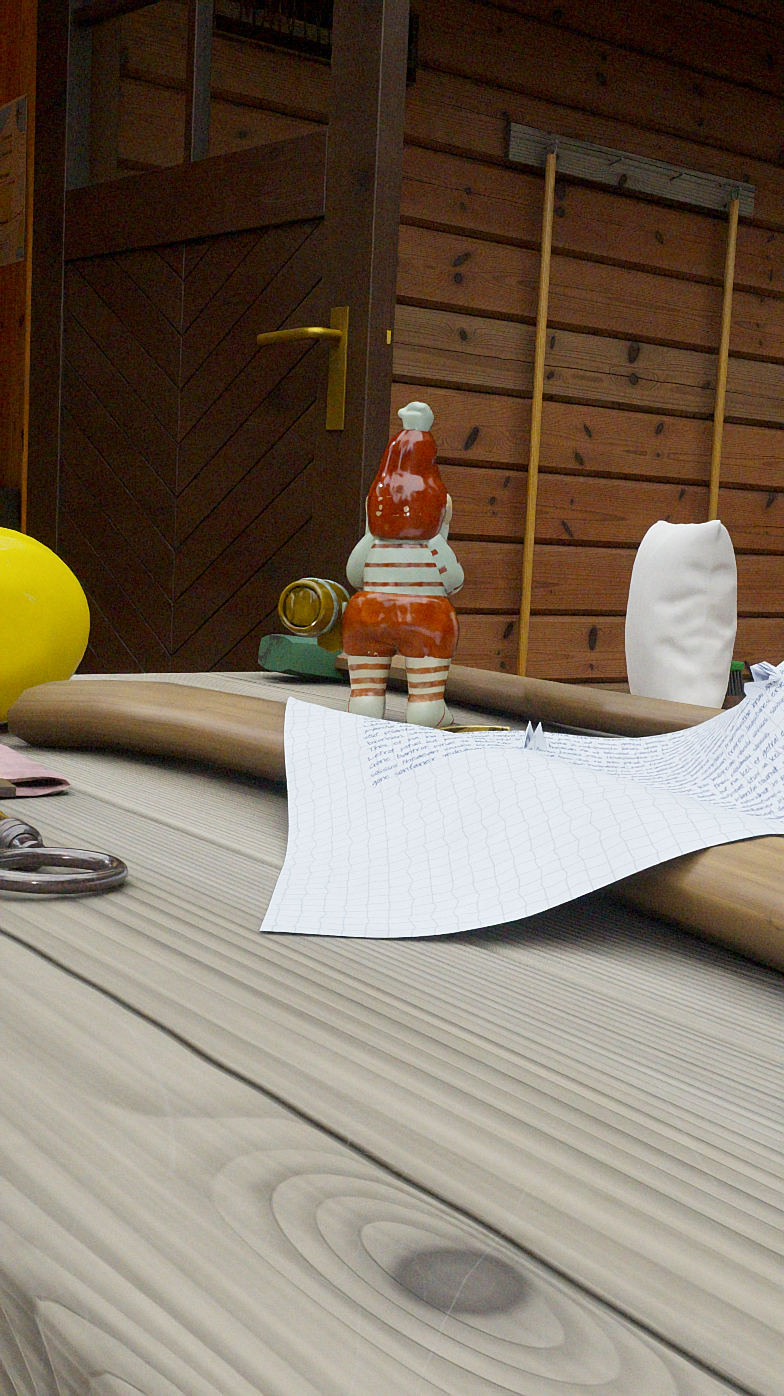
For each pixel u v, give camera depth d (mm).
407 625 674
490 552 3461
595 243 3537
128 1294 171
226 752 499
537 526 3535
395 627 675
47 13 2647
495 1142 219
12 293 4037
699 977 309
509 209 3378
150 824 438
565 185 3466
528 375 3466
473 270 3339
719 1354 164
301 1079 240
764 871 304
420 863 368
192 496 2420
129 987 283
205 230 2355
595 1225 194
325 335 2118
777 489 4021
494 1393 154
